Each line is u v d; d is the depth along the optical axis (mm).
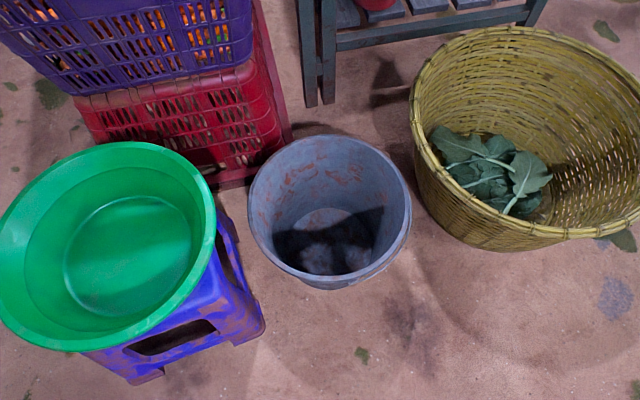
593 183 928
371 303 909
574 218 929
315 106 1153
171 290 585
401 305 908
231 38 691
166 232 625
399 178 767
